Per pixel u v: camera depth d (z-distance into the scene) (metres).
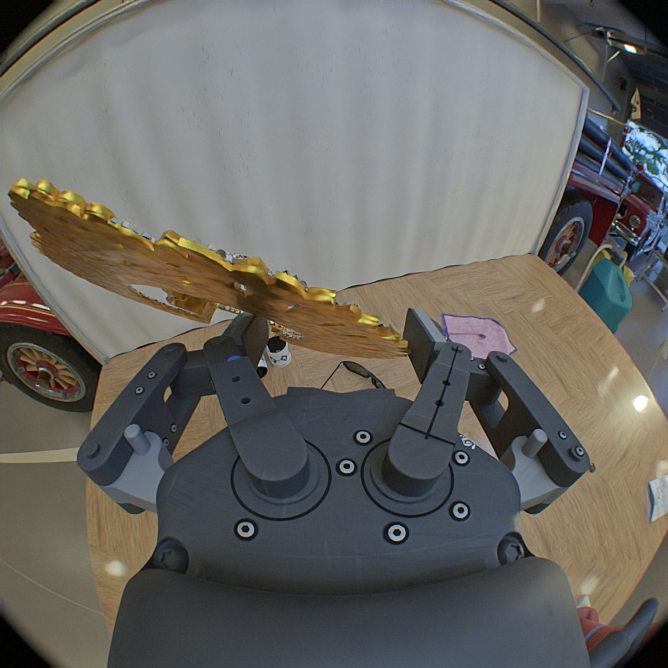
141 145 0.296
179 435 0.073
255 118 0.354
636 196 1.835
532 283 0.802
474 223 0.724
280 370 0.602
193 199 0.430
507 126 0.456
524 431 0.059
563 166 0.590
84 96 0.149
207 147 0.363
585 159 0.936
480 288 0.776
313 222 0.579
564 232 1.490
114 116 0.219
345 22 0.223
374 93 0.365
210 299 0.096
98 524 0.307
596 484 0.326
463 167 0.554
